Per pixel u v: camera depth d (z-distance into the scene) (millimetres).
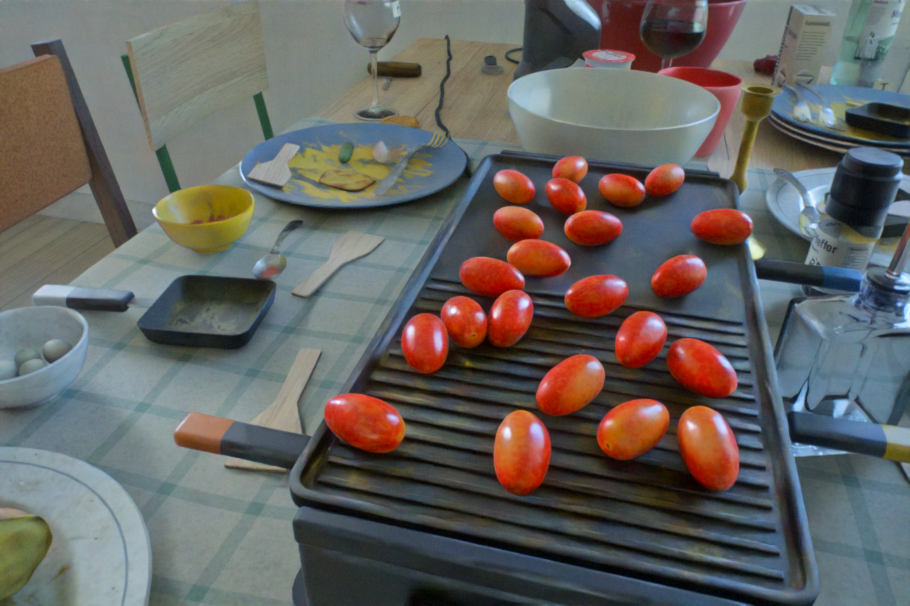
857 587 386
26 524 370
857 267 597
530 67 1018
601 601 271
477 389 378
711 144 927
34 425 485
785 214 740
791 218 733
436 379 385
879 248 706
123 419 492
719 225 506
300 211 779
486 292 440
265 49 1949
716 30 1105
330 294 634
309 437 399
